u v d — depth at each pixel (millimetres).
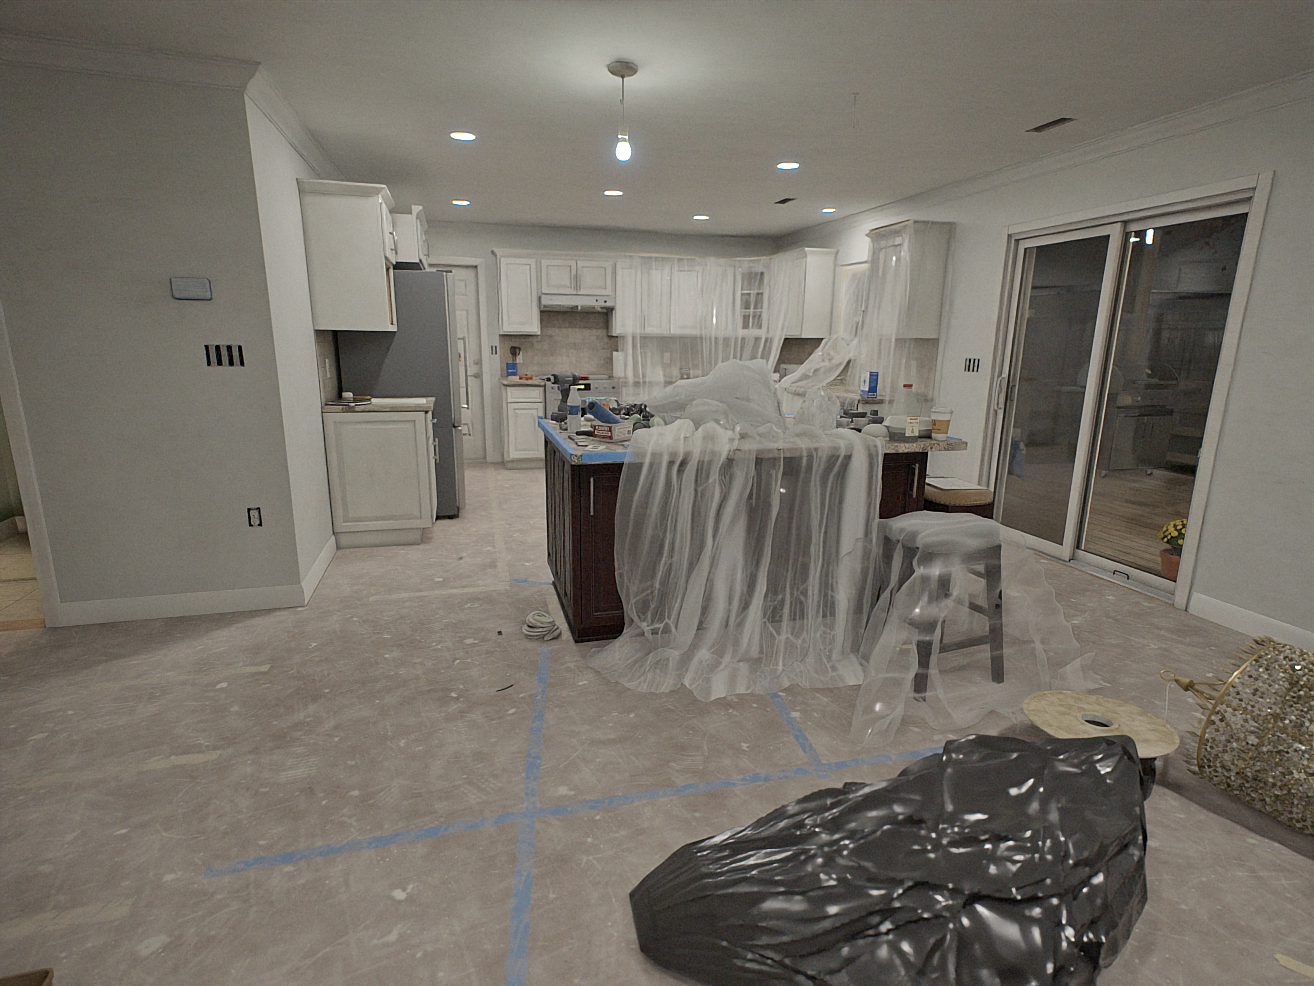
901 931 1383
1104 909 1429
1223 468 3488
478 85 3209
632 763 2299
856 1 2383
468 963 1574
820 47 2750
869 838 1507
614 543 3054
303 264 4070
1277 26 2609
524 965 1569
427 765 2281
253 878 1816
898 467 3365
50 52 2864
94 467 3247
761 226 7065
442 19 2556
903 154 4306
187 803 2100
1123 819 1566
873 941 1389
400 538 4630
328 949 1610
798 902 1444
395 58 2922
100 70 2943
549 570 4177
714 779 2223
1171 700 2771
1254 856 1951
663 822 2025
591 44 2743
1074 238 4295
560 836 1966
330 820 2026
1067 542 4440
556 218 6740
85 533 3295
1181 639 3337
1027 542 4751
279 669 2923
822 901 1431
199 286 3177
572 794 2143
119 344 3171
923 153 4283
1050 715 2276
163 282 3164
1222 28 2615
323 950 1608
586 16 2509
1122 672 2994
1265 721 2162
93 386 3179
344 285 4226
